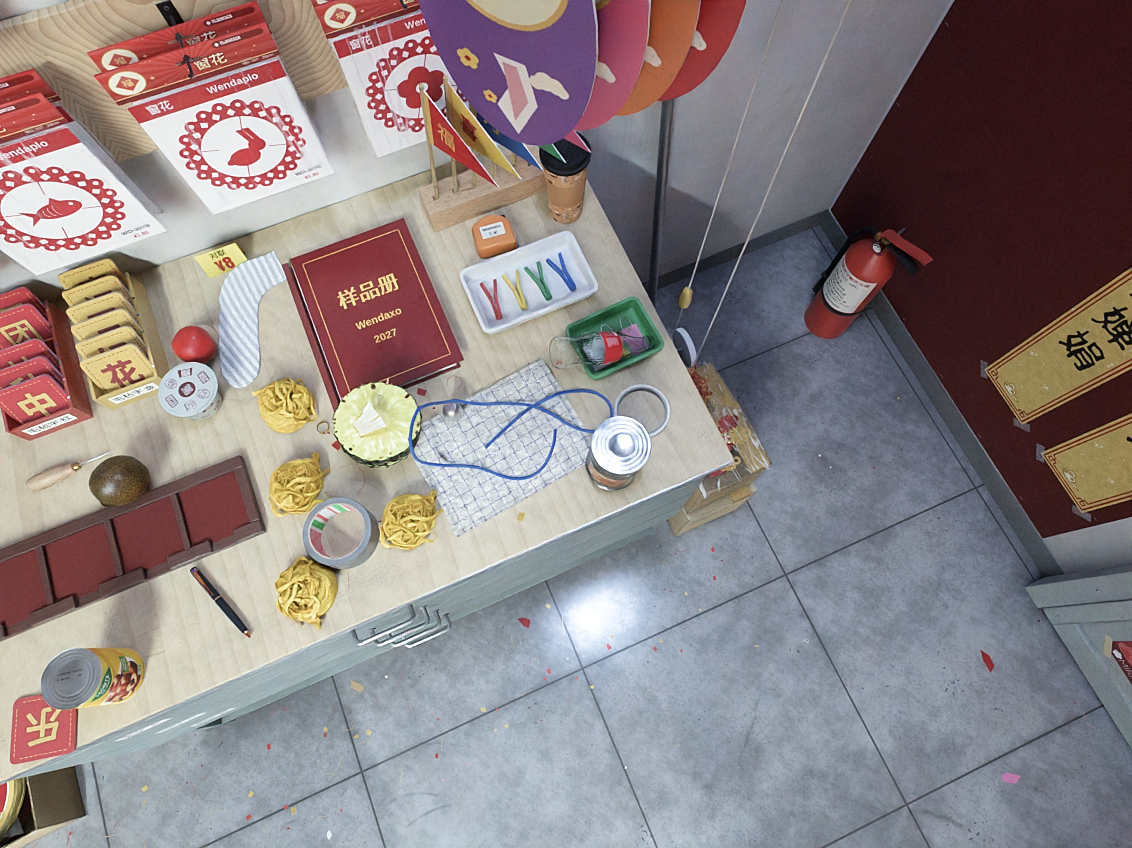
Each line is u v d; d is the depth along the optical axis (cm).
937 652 185.6
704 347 212.1
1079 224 141.2
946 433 203.8
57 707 92.2
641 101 61.2
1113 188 132.1
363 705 181.8
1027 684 183.3
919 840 172.5
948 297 183.4
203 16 87.6
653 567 192.3
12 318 112.4
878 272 179.2
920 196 178.7
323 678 176.6
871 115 178.0
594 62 51.3
